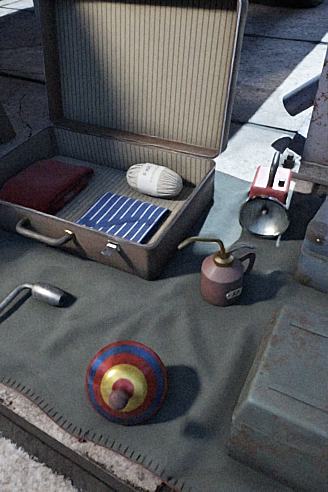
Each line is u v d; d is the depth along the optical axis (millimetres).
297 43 1995
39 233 872
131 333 747
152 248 784
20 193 1016
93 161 1198
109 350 626
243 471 568
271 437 481
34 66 1899
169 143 1081
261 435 490
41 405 653
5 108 1553
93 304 793
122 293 815
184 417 631
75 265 893
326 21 2261
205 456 588
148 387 600
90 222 974
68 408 651
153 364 618
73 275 870
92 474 583
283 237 934
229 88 916
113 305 788
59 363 713
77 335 751
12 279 870
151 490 563
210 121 1023
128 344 629
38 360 716
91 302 797
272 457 515
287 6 2548
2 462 598
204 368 684
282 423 464
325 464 460
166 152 1052
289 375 495
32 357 723
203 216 1004
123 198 1039
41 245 947
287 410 463
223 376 667
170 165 1073
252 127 1355
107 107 1142
